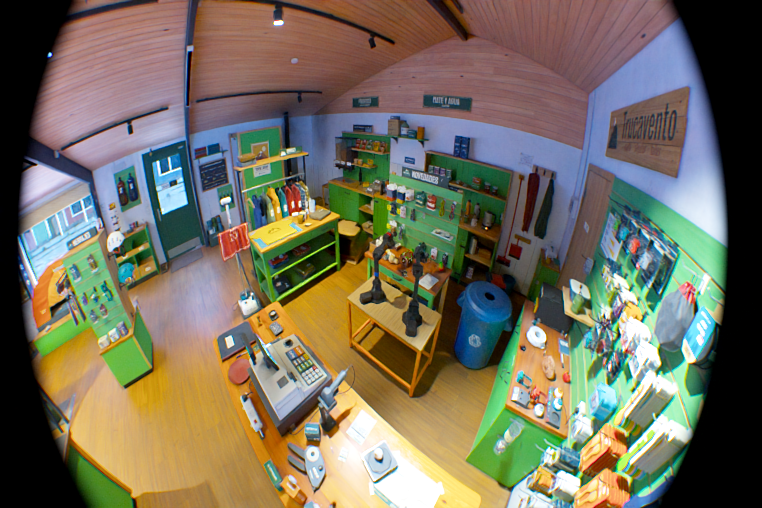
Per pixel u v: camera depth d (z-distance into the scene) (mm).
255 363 1066
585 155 1889
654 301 401
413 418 1834
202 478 1074
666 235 378
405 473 811
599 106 1378
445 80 3201
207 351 2187
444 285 2510
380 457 828
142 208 2940
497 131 2887
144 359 1576
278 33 2011
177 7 917
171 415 1399
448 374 2214
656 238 400
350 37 2580
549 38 1362
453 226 2217
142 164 2752
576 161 2140
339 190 5102
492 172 3117
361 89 4454
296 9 1683
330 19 2027
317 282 3526
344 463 849
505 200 2903
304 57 2774
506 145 2851
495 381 1919
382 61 3566
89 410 821
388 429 1001
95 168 1827
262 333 1473
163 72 1480
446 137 3514
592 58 1058
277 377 970
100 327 1123
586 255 1466
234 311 2827
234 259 3944
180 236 3829
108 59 727
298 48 2485
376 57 3365
